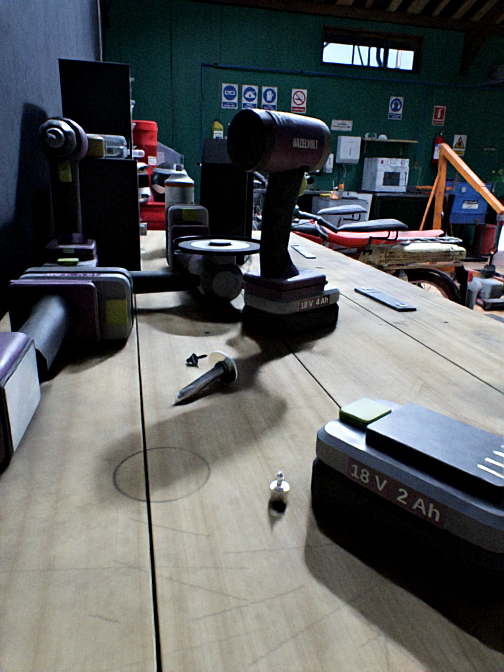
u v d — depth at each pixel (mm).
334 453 276
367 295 783
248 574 242
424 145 7163
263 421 388
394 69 6804
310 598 230
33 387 370
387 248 2807
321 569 247
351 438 277
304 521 280
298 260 1072
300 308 584
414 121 7017
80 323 507
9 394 314
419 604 229
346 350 549
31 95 1046
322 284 605
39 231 1073
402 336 603
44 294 489
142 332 580
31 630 209
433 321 668
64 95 1041
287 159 523
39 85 1152
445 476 242
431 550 241
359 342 576
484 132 7313
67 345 512
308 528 274
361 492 268
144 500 292
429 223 7485
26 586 231
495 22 6765
